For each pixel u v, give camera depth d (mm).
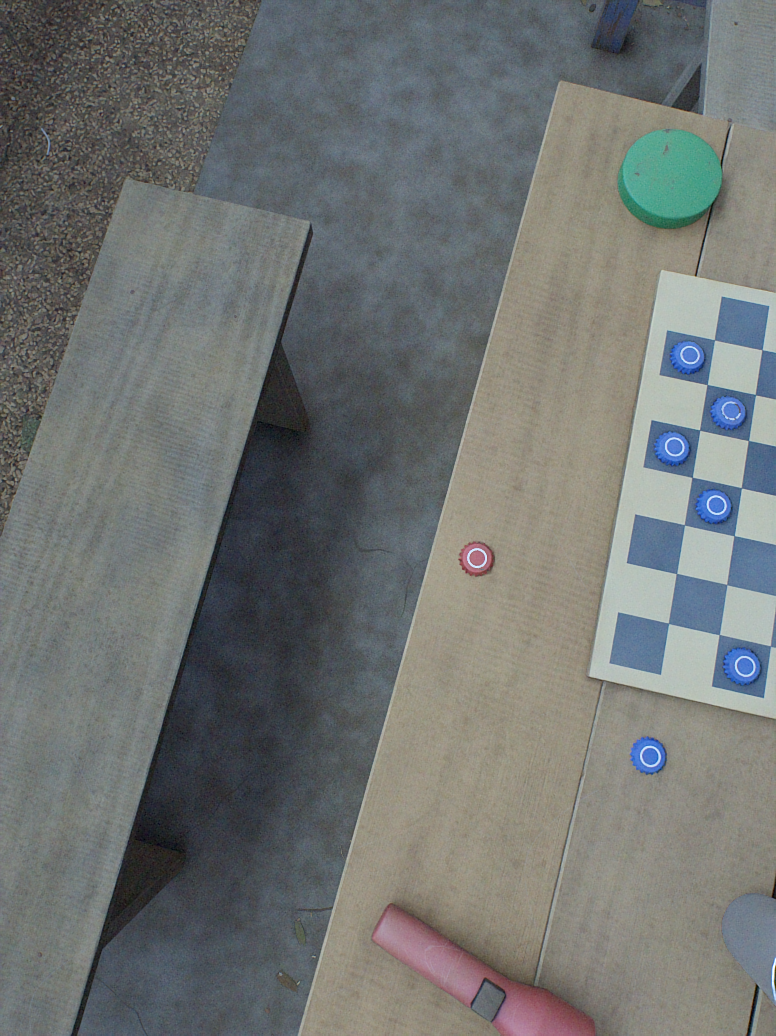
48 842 884
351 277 1477
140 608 930
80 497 954
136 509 951
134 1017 1253
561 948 588
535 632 629
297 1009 1254
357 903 594
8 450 1424
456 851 600
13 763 899
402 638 1358
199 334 990
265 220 1017
